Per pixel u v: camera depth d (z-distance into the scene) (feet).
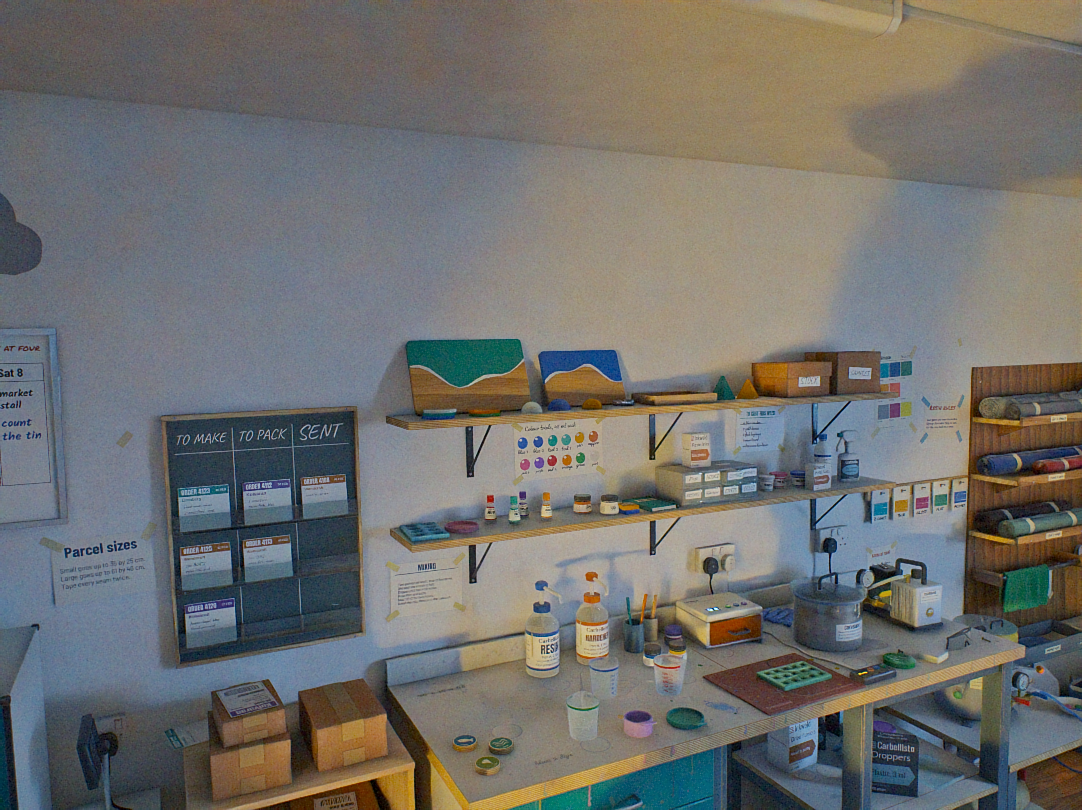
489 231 7.377
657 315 8.248
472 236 7.309
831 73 5.655
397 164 6.961
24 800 4.983
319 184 6.688
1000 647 7.805
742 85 5.890
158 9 4.386
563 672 7.396
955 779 8.100
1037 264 10.855
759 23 4.728
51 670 6.098
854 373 8.690
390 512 7.167
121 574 6.250
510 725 6.395
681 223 8.292
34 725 5.522
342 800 6.470
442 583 7.428
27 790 5.110
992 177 9.558
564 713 6.584
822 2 4.132
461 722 6.460
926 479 10.211
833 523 9.557
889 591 8.190
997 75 5.762
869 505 9.798
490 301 7.433
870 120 6.915
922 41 5.065
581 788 5.789
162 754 6.487
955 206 10.067
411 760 5.886
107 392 6.122
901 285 9.755
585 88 5.897
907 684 7.133
